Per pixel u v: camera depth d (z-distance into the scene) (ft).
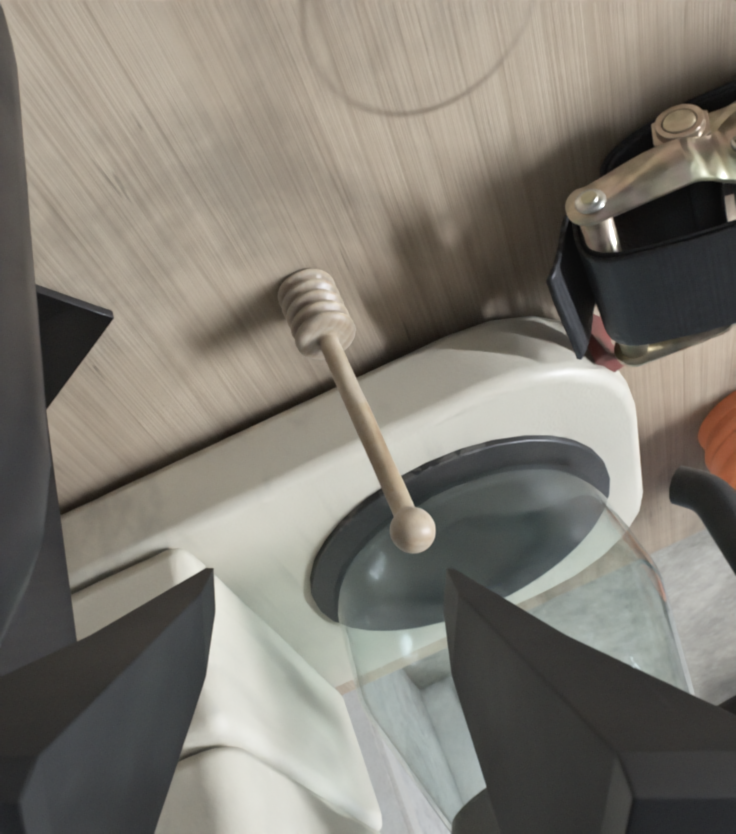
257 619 1.194
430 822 6.867
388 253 1.007
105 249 0.880
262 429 1.100
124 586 1.026
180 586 0.507
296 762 1.074
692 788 0.299
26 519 0.225
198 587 0.505
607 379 1.110
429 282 1.062
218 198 0.879
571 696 0.360
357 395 0.885
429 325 1.119
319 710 1.296
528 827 0.407
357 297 1.042
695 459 1.625
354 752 1.391
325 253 0.976
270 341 1.048
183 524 1.055
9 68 0.393
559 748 0.365
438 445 1.085
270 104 0.823
